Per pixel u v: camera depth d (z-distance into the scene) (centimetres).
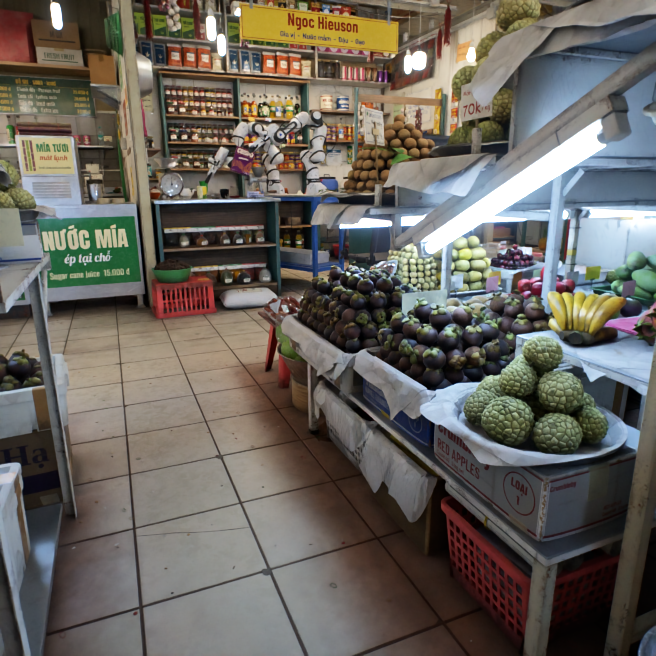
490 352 126.1
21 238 126.1
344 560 129.0
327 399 175.1
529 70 105.1
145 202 381.9
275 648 104.6
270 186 492.4
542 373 102.4
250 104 594.4
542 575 87.9
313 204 438.7
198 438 192.7
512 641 105.3
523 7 124.2
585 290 232.8
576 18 83.0
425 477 125.3
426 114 578.7
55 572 126.1
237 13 477.2
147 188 380.1
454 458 110.3
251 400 226.6
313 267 453.7
